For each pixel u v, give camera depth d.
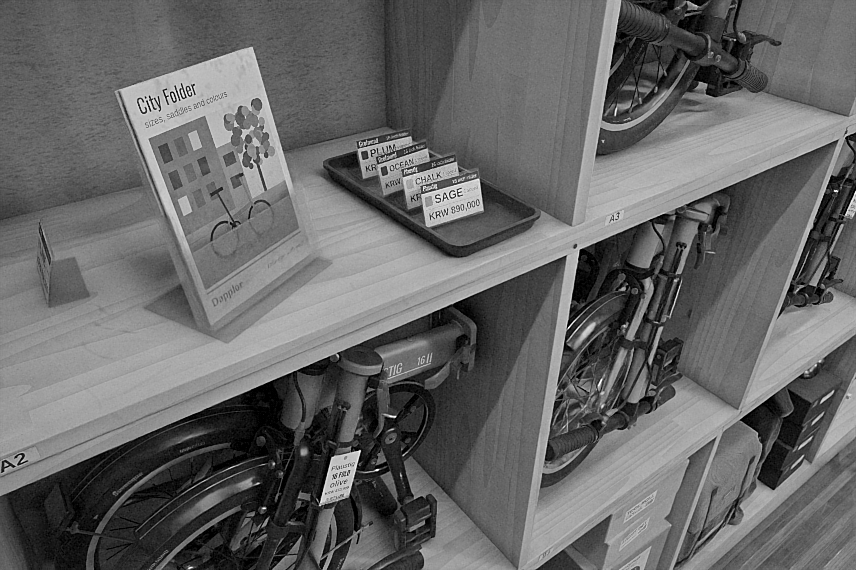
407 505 1.130
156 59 0.806
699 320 1.511
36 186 0.791
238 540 0.978
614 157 0.972
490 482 1.147
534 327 0.916
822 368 1.981
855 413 2.436
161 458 0.884
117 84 0.793
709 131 1.065
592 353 1.380
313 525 0.870
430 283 0.694
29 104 0.748
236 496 0.830
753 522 2.126
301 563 0.896
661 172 0.932
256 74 0.634
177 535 0.793
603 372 1.599
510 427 1.042
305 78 0.934
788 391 1.978
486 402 1.075
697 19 0.984
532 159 0.815
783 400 1.862
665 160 0.967
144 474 0.881
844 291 1.898
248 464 0.845
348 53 0.956
